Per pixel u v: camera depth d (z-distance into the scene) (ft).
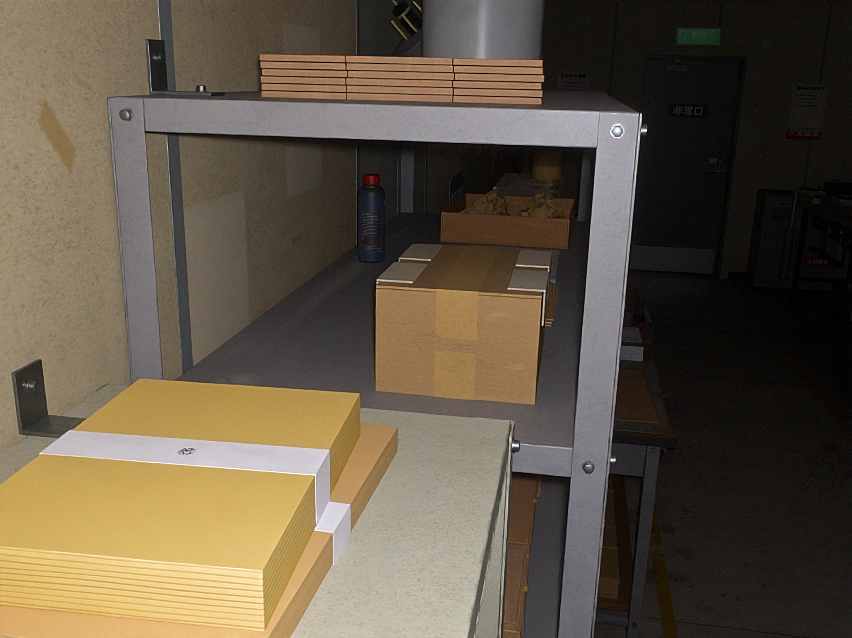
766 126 24.806
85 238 2.799
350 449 2.243
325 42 5.252
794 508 12.195
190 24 3.435
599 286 2.717
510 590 3.631
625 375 9.821
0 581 1.577
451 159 10.977
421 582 1.837
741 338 20.219
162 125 2.838
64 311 2.710
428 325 3.262
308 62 3.057
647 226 26.605
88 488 1.776
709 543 11.219
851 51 23.860
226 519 1.666
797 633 9.426
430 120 2.676
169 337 3.448
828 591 10.219
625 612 9.721
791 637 9.355
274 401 2.266
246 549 1.563
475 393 3.306
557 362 3.774
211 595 1.526
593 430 2.859
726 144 25.510
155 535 1.603
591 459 2.890
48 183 2.580
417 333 3.279
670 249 26.675
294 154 4.823
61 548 1.552
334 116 2.727
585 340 2.776
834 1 23.586
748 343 19.844
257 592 1.512
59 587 1.563
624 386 9.468
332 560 1.889
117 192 2.925
